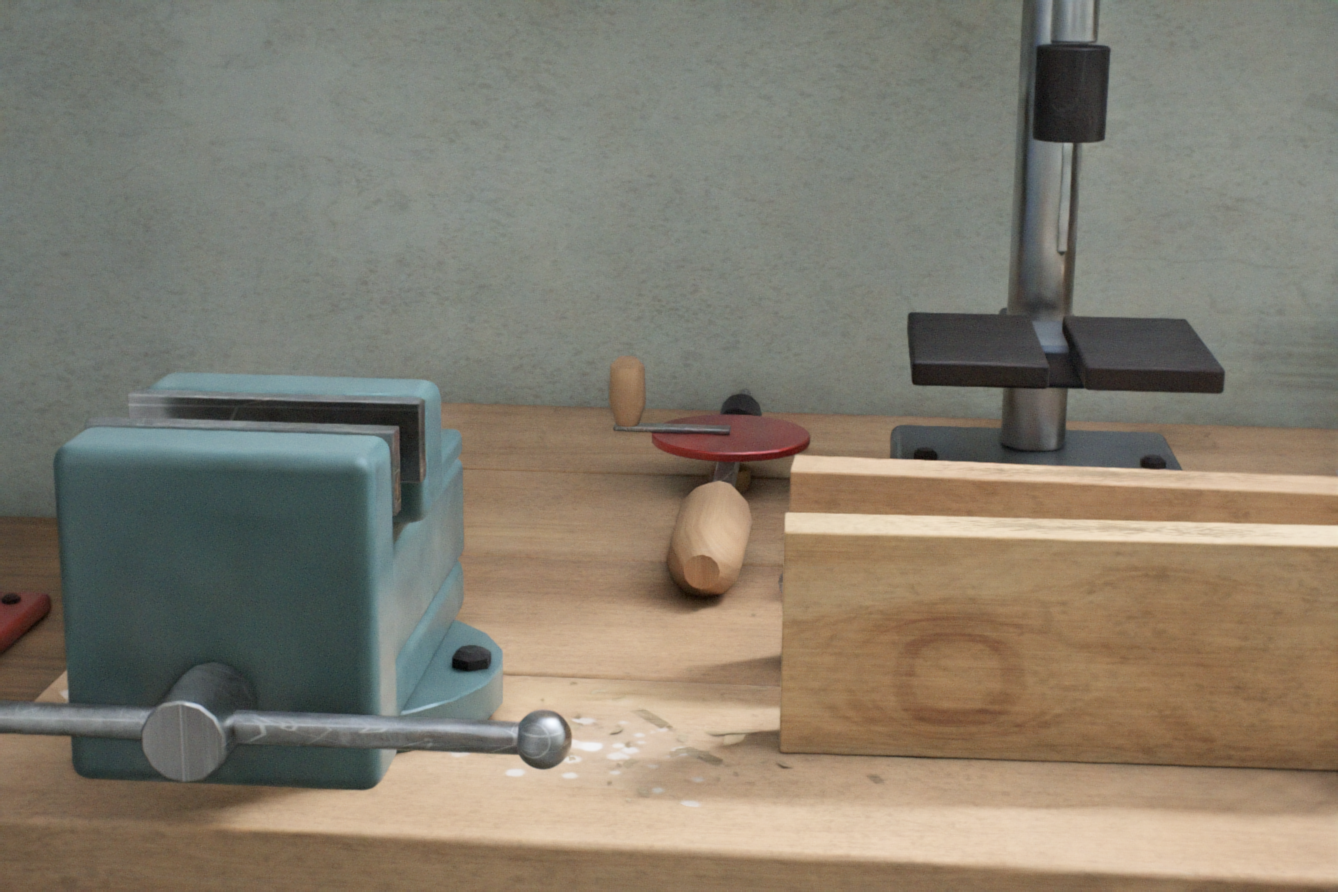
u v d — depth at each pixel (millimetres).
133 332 1317
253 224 1293
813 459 851
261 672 654
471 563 992
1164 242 1245
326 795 735
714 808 727
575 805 729
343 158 1278
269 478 638
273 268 1298
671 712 813
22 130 1291
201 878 715
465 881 707
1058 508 824
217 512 643
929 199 1252
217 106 1277
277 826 711
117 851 715
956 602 756
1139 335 1024
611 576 975
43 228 1306
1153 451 1118
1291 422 1265
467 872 706
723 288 1276
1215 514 817
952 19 1225
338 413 707
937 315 1069
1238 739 763
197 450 642
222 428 670
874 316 1272
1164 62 1220
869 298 1269
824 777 754
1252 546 745
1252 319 1252
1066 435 1150
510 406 1299
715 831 710
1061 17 971
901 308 1269
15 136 1293
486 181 1273
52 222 1304
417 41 1256
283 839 709
